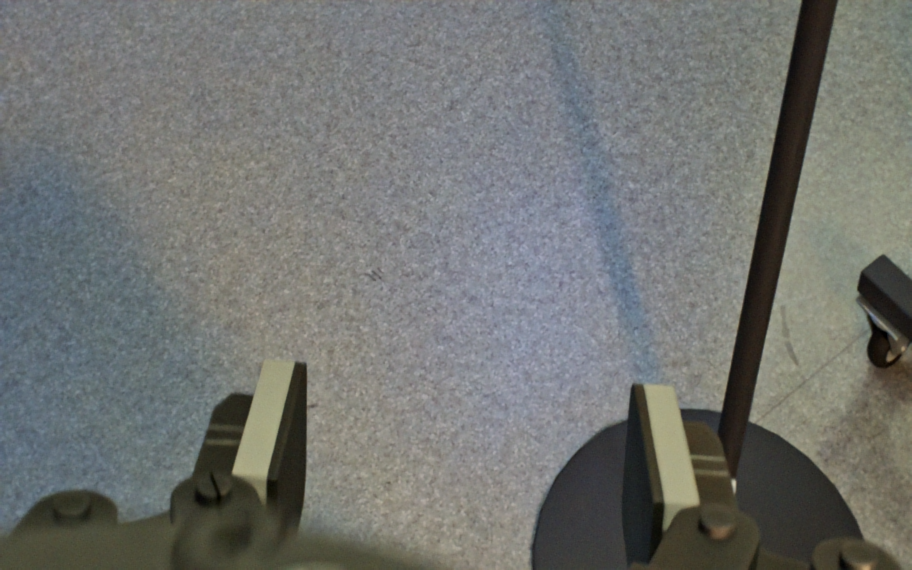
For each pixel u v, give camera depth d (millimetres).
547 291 1933
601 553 1696
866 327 1905
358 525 1734
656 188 2037
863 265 1963
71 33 2199
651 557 220
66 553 54
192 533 54
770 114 2119
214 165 2052
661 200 2024
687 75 2162
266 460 222
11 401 1827
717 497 228
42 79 2144
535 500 1755
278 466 221
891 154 2077
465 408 1828
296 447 242
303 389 249
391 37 2201
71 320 1899
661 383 1852
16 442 1794
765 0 2255
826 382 1856
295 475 243
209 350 1874
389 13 2230
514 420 1819
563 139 2087
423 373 1857
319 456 1787
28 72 2152
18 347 1874
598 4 2246
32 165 2049
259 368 1859
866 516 1747
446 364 1865
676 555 204
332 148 2073
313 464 1780
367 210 2009
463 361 1868
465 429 1811
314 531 52
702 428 246
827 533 1717
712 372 1863
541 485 1767
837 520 1728
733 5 2248
